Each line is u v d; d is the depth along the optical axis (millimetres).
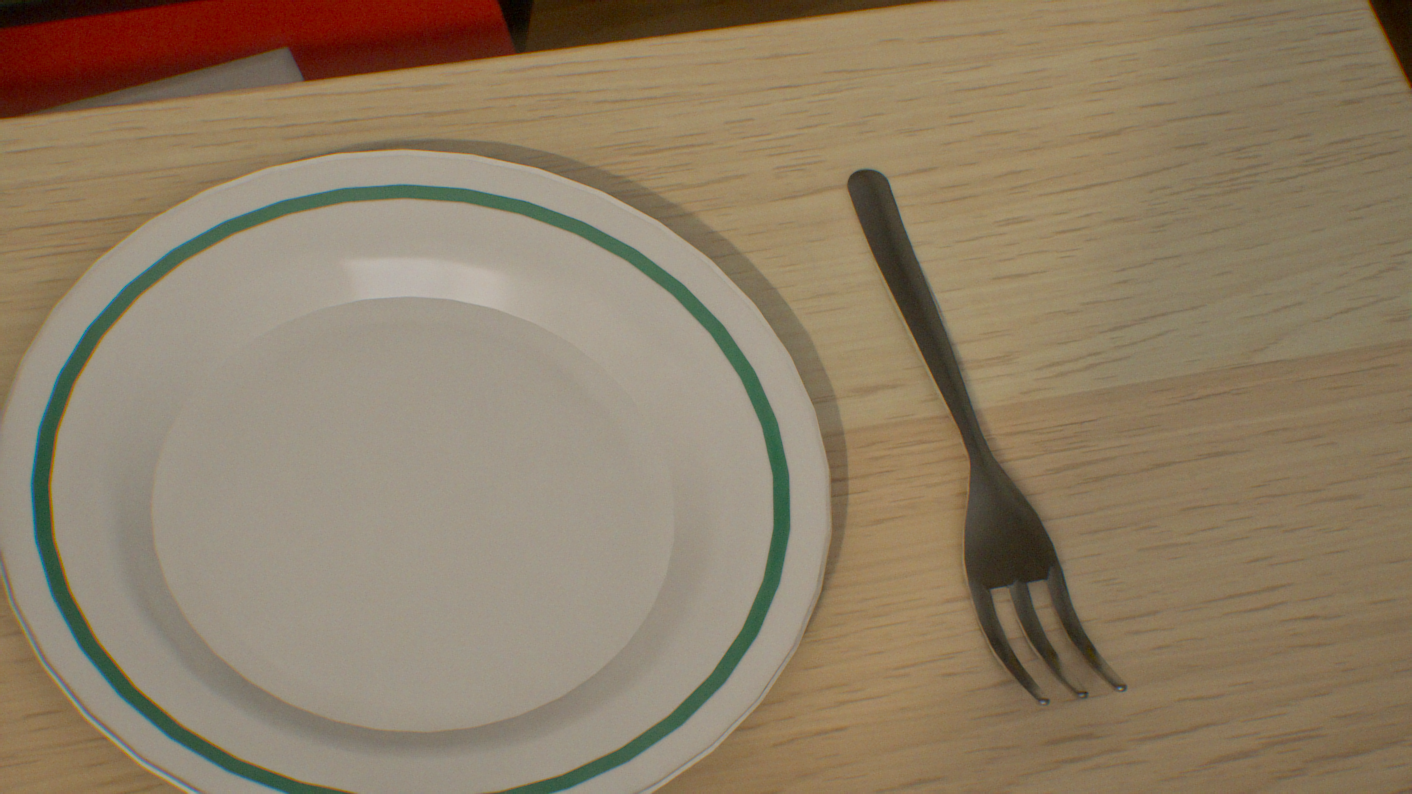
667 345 718
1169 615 712
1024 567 710
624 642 682
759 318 721
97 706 648
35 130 752
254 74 1134
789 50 792
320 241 723
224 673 664
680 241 730
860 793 678
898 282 750
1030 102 791
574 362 722
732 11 1786
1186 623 711
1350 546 728
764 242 757
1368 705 705
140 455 691
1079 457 733
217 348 710
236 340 713
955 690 695
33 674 672
